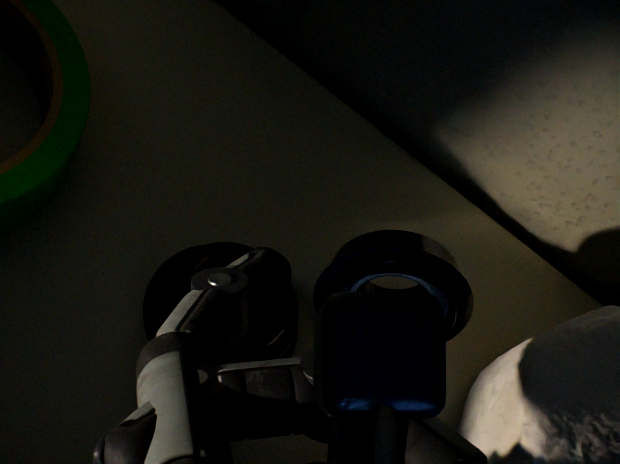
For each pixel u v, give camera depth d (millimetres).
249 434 236
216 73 369
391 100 386
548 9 324
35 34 320
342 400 140
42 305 304
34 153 299
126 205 331
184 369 235
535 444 295
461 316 325
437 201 384
